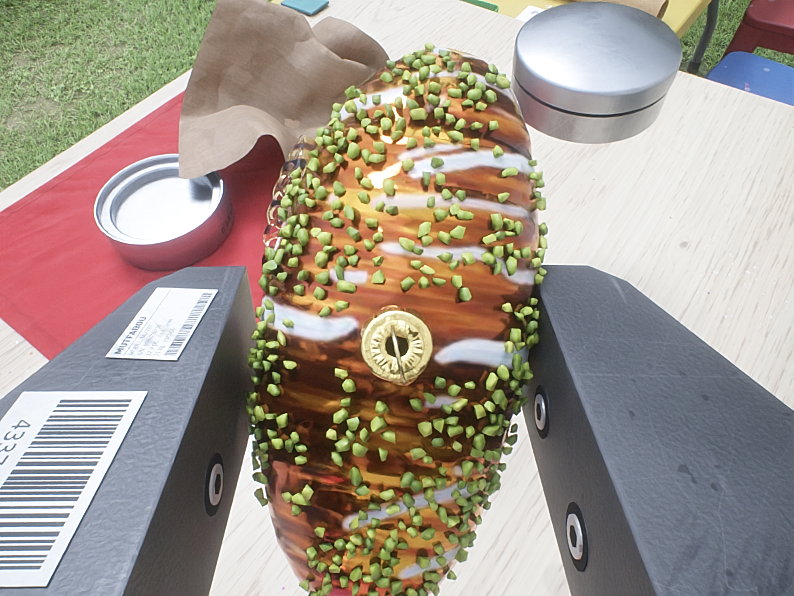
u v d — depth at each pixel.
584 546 0.072
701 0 0.934
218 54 0.386
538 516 0.258
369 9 0.511
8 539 0.058
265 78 0.406
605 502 0.066
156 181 0.370
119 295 0.339
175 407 0.072
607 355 0.081
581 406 0.073
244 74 0.400
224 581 0.249
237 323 0.093
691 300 0.320
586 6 0.264
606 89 0.231
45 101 1.708
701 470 0.065
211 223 0.340
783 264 0.331
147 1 2.015
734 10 1.804
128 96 1.705
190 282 0.095
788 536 0.058
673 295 0.322
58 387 0.076
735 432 0.069
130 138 0.422
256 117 0.361
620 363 0.079
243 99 0.408
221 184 0.351
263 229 0.365
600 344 0.082
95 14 1.980
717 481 0.064
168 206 0.356
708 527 0.059
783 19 1.238
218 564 0.253
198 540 0.074
